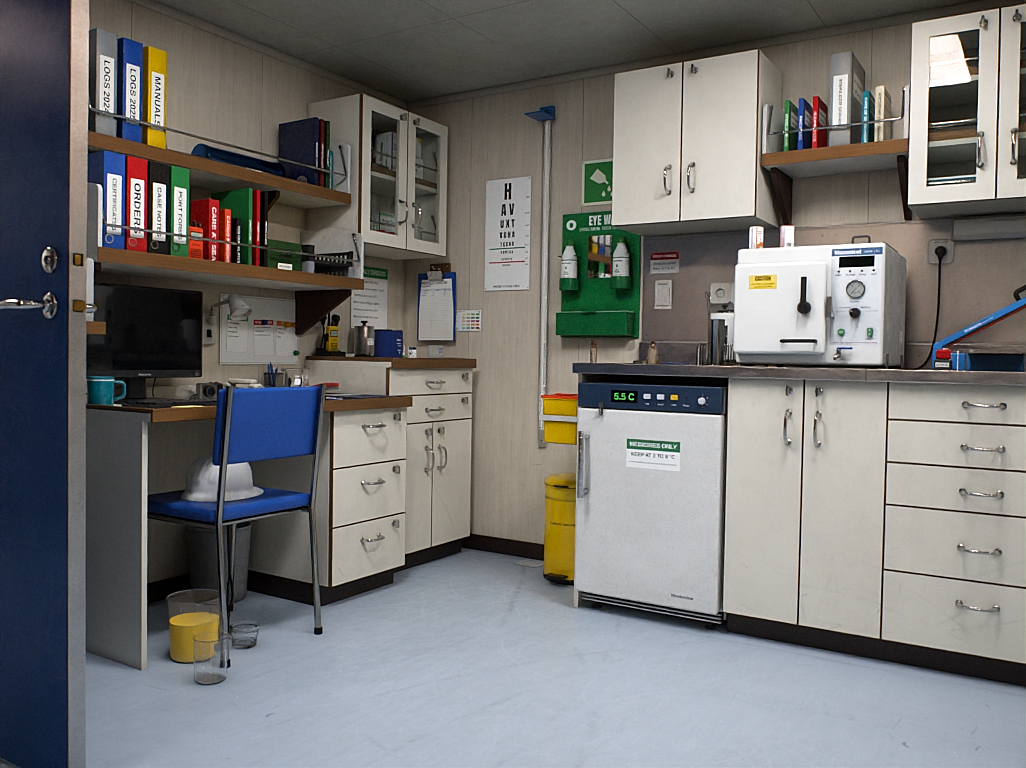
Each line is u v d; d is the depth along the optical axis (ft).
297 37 11.408
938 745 6.892
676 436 9.741
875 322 8.694
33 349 6.008
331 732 6.966
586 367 10.313
